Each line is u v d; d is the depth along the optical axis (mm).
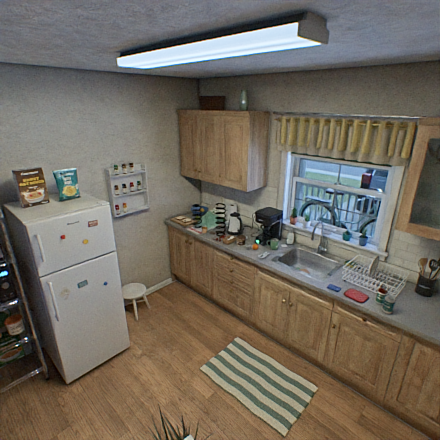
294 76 2681
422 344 1959
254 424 2251
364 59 1941
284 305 2728
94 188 2946
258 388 2532
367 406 2389
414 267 2401
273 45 1128
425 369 1989
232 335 3122
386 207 2433
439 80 1986
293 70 2602
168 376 2645
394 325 2015
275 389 2524
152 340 3048
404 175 2280
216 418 2292
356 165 2508
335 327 2402
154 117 3221
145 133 3193
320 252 2887
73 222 2198
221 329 3205
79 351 2518
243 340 3046
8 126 2318
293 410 2347
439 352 1899
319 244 2875
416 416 2122
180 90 3369
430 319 2017
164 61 1570
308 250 2961
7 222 2481
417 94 2088
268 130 3003
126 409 2357
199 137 3285
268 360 2807
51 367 2729
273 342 3031
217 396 2466
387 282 2436
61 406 2380
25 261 2357
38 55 1868
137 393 2487
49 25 1154
